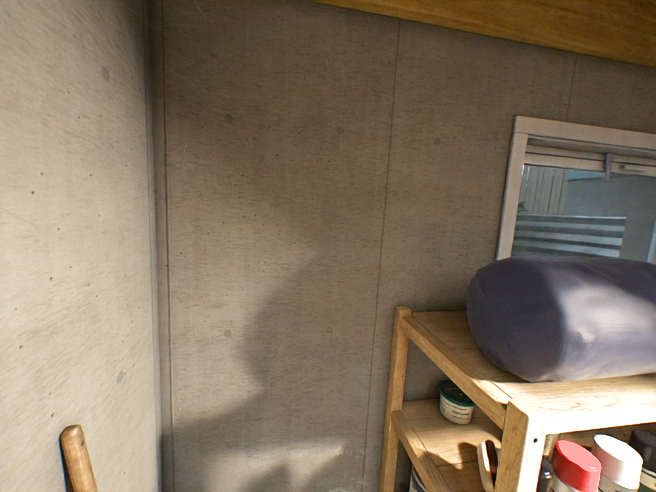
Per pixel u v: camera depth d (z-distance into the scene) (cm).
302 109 71.5
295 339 80.0
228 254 73.3
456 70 77.5
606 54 83.2
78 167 41.9
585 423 42.0
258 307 76.7
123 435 57.0
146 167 63.4
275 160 72.1
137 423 62.8
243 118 69.3
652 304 45.2
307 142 72.9
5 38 30.3
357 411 87.1
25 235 33.4
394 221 80.4
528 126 82.6
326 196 75.8
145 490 67.9
